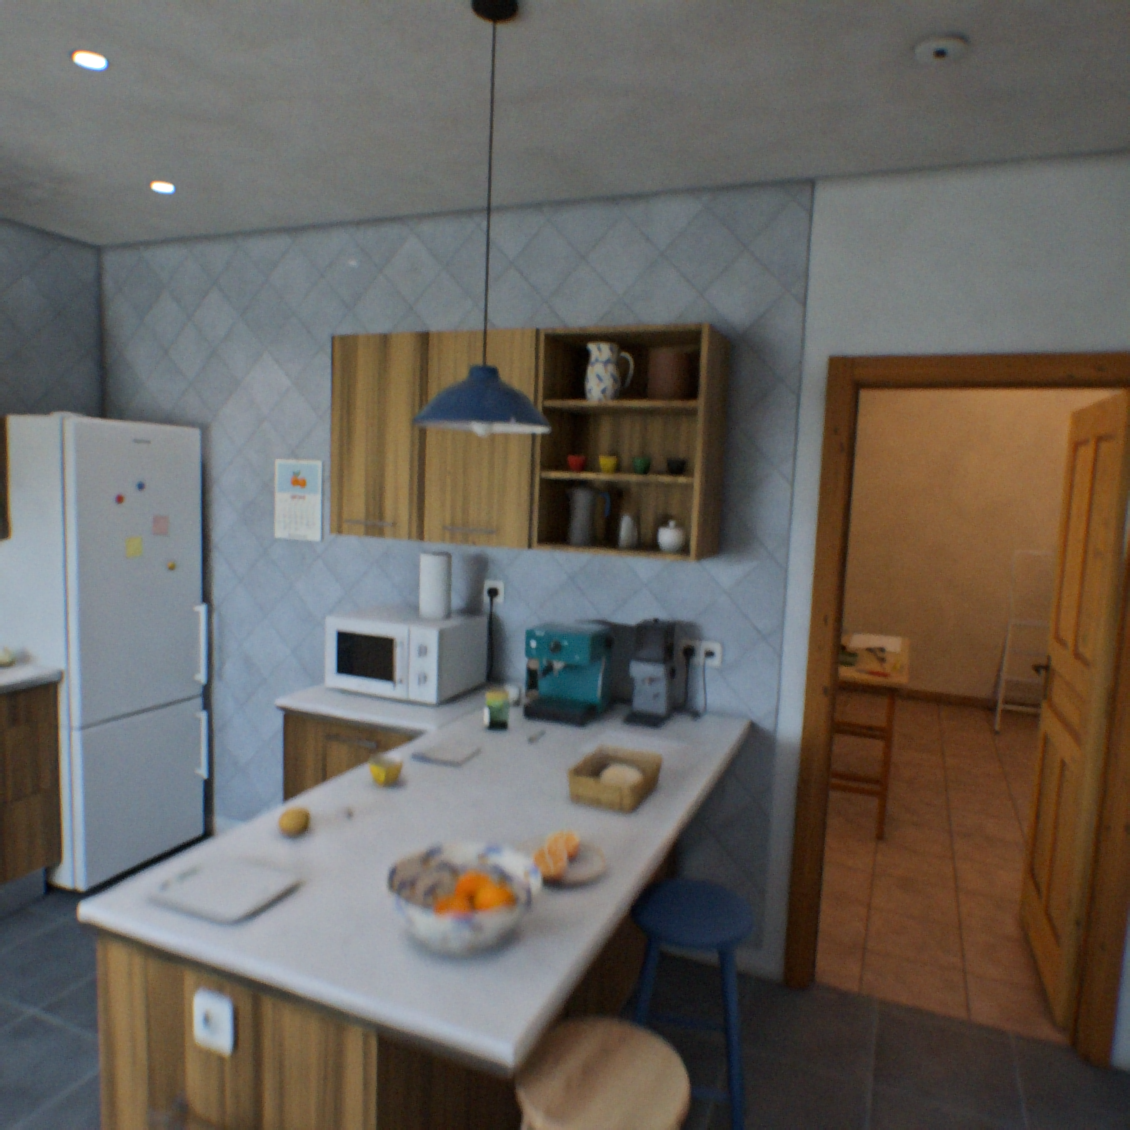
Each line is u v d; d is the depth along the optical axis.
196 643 3.638
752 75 1.971
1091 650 2.635
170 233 3.534
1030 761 5.393
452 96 2.145
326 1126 1.315
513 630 3.159
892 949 3.115
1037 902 3.103
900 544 6.841
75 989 2.684
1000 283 2.453
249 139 2.480
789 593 2.763
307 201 3.039
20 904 3.155
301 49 1.932
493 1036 1.181
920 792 4.759
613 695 3.025
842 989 2.854
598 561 3.004
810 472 2.705
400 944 1.402
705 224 2.758
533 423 1.711
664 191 2.787
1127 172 2.311
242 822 3.780
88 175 2.847
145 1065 1.466
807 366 2.681
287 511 3.513
